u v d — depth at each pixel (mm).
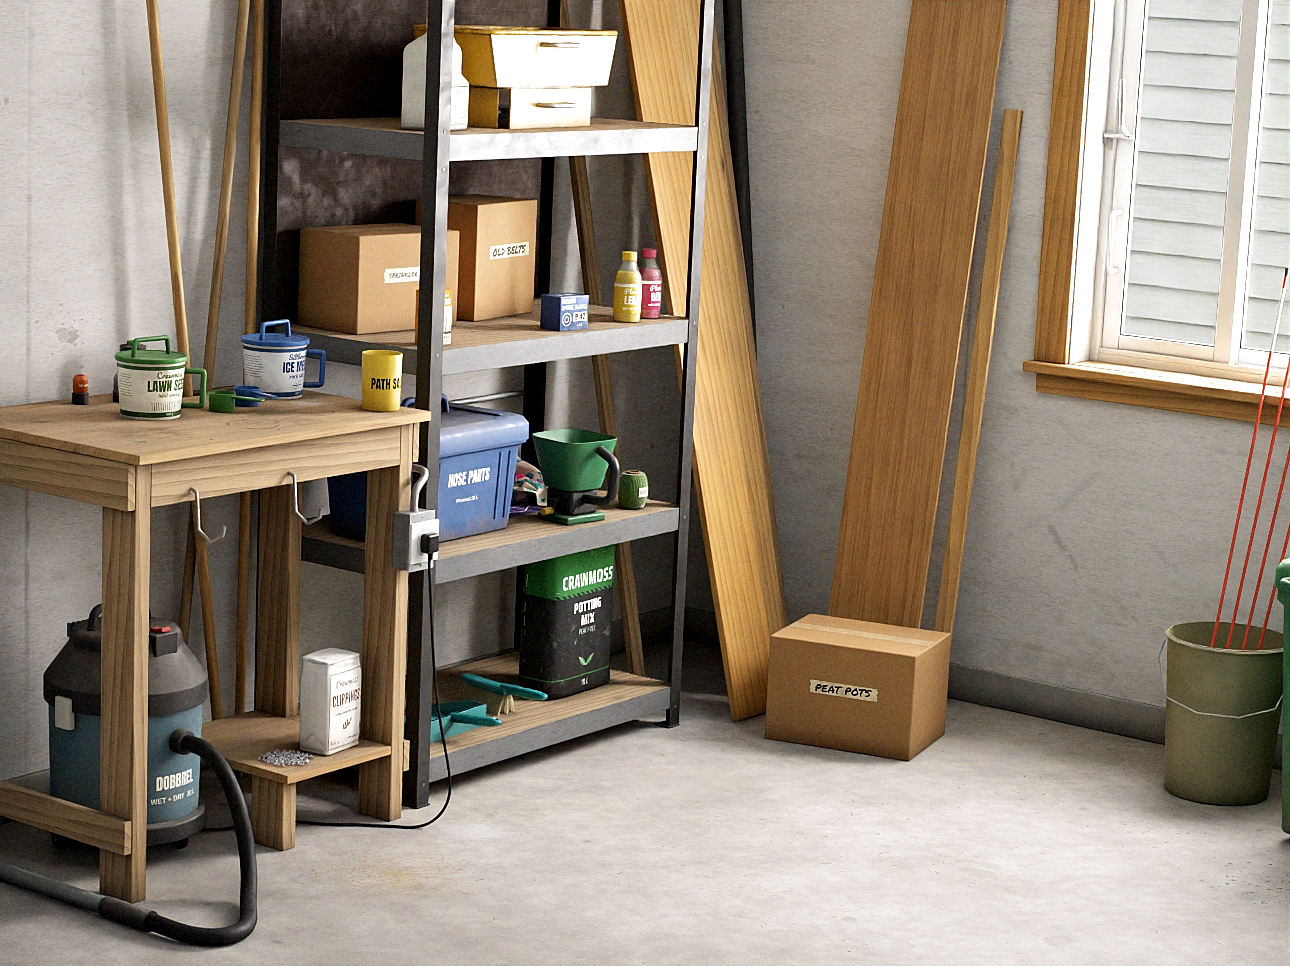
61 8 5476
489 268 6241
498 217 6246
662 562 7408
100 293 5670
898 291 6803
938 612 6789
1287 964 5183
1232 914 5452
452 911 5267
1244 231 6519
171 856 5506
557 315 6122
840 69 6978
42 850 5504
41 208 5511
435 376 5732
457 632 6758
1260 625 6478
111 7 5580
